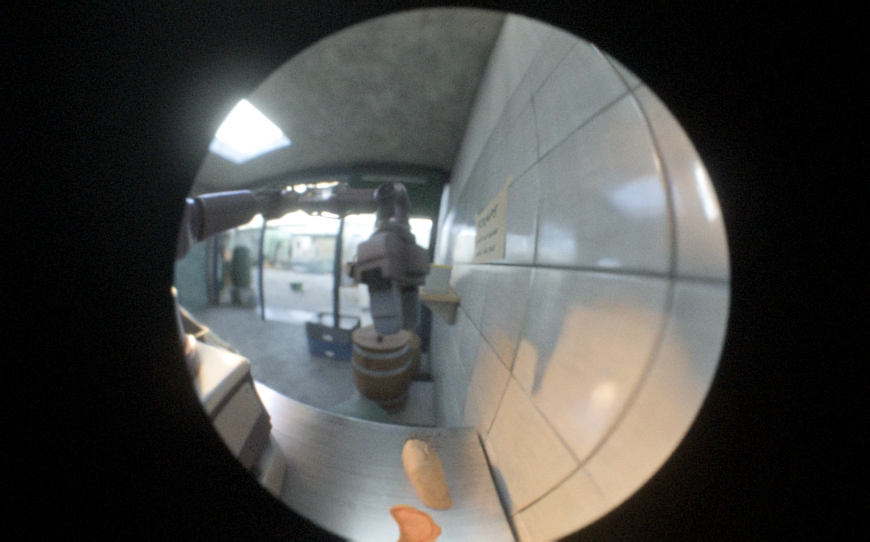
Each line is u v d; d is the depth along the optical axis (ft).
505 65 0.747
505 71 0.774
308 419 0.599
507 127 0.880
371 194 0.711
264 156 3.045
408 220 0.704
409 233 0.664
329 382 3.861
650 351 0.167
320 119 2.525
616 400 0.205
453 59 1.377
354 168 5.304
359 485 0.346
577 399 0.312
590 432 0.228
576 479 0.178
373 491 0.338
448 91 2.251
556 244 0.502
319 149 3.940
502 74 0.850
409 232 0.665
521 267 0.729
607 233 0.300
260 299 5.509
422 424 2.630
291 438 0.417
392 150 4.736
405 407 3.020
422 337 6.966
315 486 0.240
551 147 0.479
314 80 1.190
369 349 2.448
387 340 2.816
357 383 2.576
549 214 0.538
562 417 0.335
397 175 5.908
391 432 0.730
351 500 0.254
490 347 0.966
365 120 3.053
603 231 0.313
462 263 2.156
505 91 0.844
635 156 0.174
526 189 0.698
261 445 0.209
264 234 5.283
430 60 1.401
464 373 1.423
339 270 6.099
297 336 5.638
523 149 0.699
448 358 2.329
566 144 0.396
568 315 0.423
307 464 0.329
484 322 1.118
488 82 1.335
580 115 0.289
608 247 0.300
